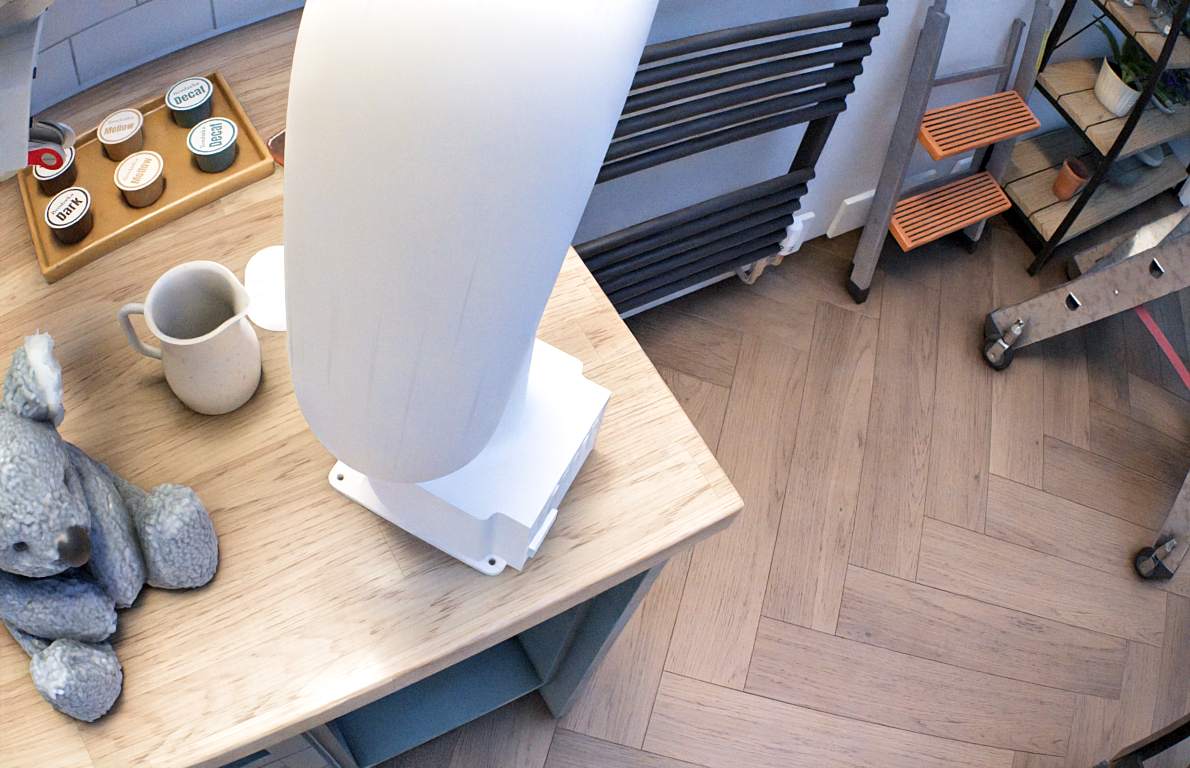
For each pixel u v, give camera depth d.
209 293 0.592
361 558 0.592
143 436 0.611
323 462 0.621
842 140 1.675
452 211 0.214
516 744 1.415
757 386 1.786
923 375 1.853
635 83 1.078
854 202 1.900
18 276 0.659
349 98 0.193
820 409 1.780
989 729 1.503
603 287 1.481
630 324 1.816
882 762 1.459
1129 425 1.878
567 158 0.206
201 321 0.628
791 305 1.891
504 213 0.216
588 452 0.641
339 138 0.204
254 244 0.698
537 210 0.218
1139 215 2.265
